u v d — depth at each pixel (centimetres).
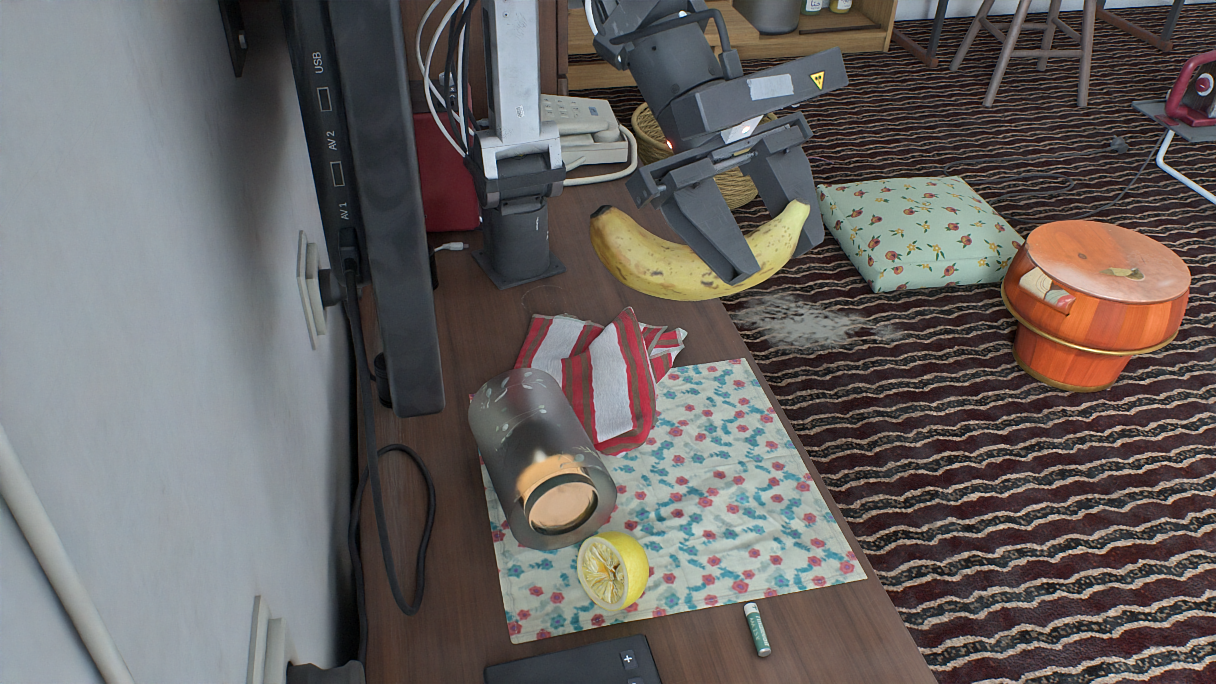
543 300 107.2
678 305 106.9
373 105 41.3
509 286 109.0
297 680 45.9
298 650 57.5
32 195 25.6
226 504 43.5
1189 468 161.3
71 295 27.5
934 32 308.4
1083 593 139.4
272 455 56.8
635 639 66.8
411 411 52.4
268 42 78.3
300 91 50.2
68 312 27.1
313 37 48.2
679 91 62.8
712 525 80.2
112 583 27.9
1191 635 133.8
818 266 211.4
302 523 65.1
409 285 47.3
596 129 132.9
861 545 146.0
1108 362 171.4
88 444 27.4
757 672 69.0
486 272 111.1
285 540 57.7
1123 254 171.2
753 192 233.3
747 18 313.4
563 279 110.8
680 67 62.8
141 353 33.5
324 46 48.6
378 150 42.6
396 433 88.8
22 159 25.2
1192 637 133.6
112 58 34.3
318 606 67.8
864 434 166.6
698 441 88.6
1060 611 136.7
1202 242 223.6
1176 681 127.8
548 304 106.5
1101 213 234.2
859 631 72.0
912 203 213.1
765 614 73.1
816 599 74.4
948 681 127.0
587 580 73.6
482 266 111.9
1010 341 189.9
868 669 69.4
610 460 86.3
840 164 253.2
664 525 80.1
